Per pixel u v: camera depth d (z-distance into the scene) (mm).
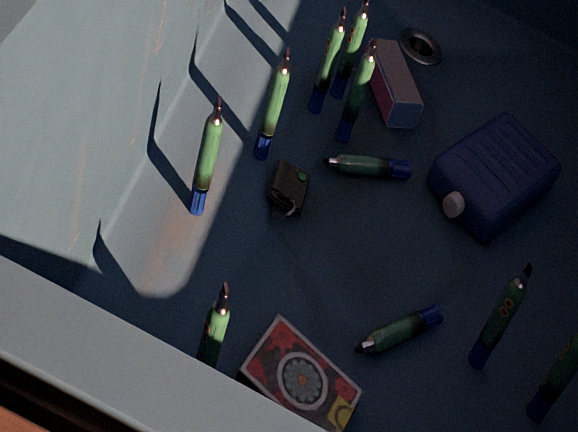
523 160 911
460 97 1015
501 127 937
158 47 698
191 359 308
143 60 659
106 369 294
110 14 531
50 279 587
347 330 731
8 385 328
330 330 725
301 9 1023
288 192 797
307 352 677
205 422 294
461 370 745
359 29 881
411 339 749
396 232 830
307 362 670
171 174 779
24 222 489
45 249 550
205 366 308
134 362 299
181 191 770
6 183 440
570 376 698
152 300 684
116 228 718
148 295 686
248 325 699
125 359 299
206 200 773
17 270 308
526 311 819
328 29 1015
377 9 1080
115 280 685
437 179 870
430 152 928
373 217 832
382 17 1072
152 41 670
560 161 997
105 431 326
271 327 680
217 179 795
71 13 458
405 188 876
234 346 682
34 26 410
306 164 849
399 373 720
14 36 390
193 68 884
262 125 808
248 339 691
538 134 1018
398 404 700
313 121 896
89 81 530
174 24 734
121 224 723
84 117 544
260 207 790
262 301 720
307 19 1014
